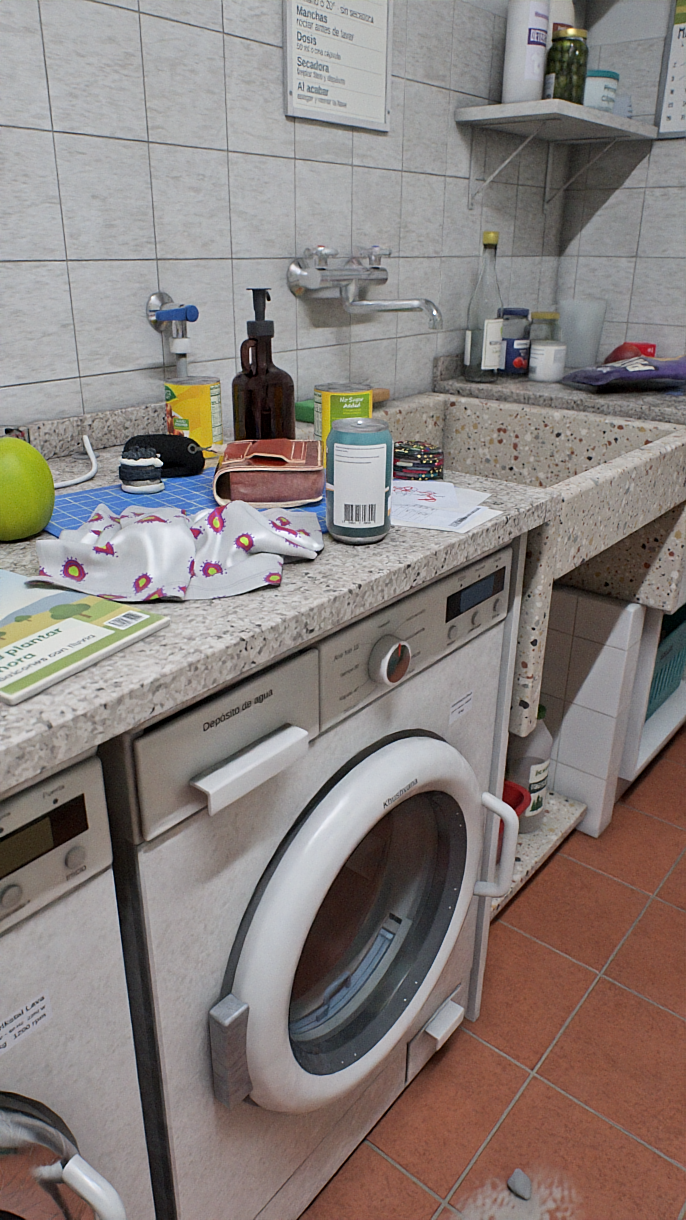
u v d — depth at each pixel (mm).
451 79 1632
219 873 771
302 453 971
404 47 1508
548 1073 1303
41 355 1120
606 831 1843
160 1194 880
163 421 1285
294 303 1459
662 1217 1110
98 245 1143
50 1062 665
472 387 1787
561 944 1544
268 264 1390
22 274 1071
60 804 601
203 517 783
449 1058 1326
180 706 673
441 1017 1270
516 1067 1312
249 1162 950
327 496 831
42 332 1112
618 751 1775
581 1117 1237
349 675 846
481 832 1105
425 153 1628
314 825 841
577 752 1785
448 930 1120
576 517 1126
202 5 1172
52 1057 665
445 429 1793
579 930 1576
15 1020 624
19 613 657
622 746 1789
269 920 809
